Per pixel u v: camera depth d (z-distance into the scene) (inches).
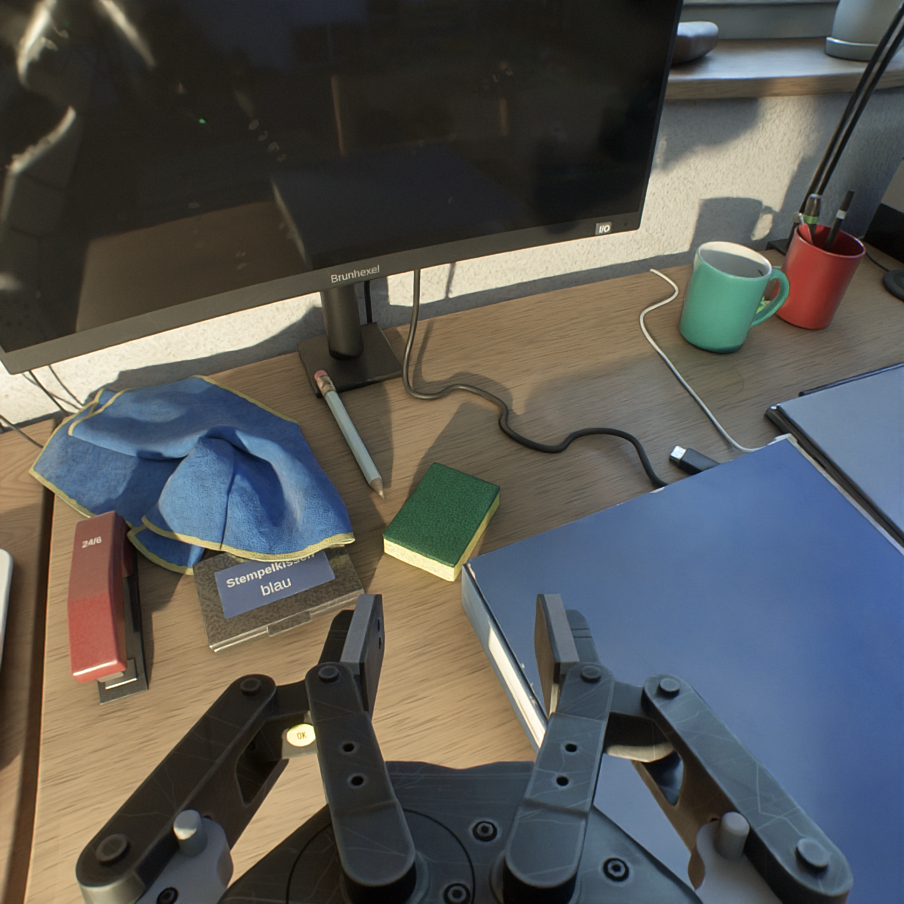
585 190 18.27
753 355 23.68
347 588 15.51
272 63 12.37
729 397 21.77
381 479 18.59
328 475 19.09
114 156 12.33
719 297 21.79
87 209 12.86
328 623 15.44
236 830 4.58
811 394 20.60
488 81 14.62
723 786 4.06
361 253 16.88
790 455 16.64
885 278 28.30
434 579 16.41
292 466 17.02
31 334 14.26
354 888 3.18
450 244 17.86
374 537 17.41
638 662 12.36
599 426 20.64
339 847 3.36
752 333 24.82
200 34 11.38
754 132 27.15
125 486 18.63
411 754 13.05
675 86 22.33
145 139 12.38
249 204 14.53
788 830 3.65
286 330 25.20
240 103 12.71
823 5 31.85
